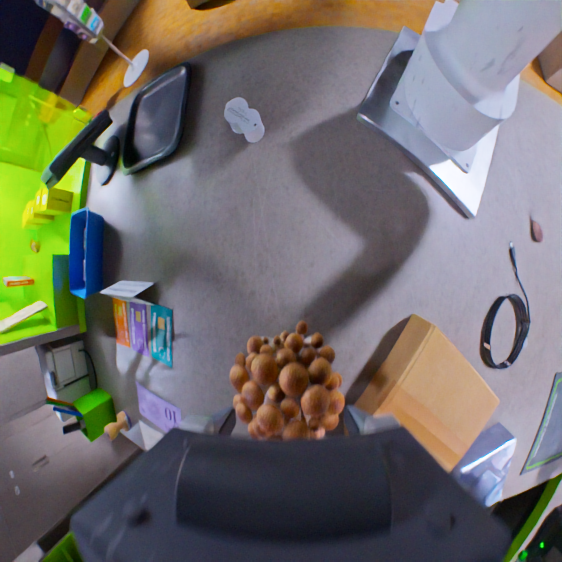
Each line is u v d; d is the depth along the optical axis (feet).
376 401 0.606
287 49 0.705
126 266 0.998
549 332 0.466
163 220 0.907
